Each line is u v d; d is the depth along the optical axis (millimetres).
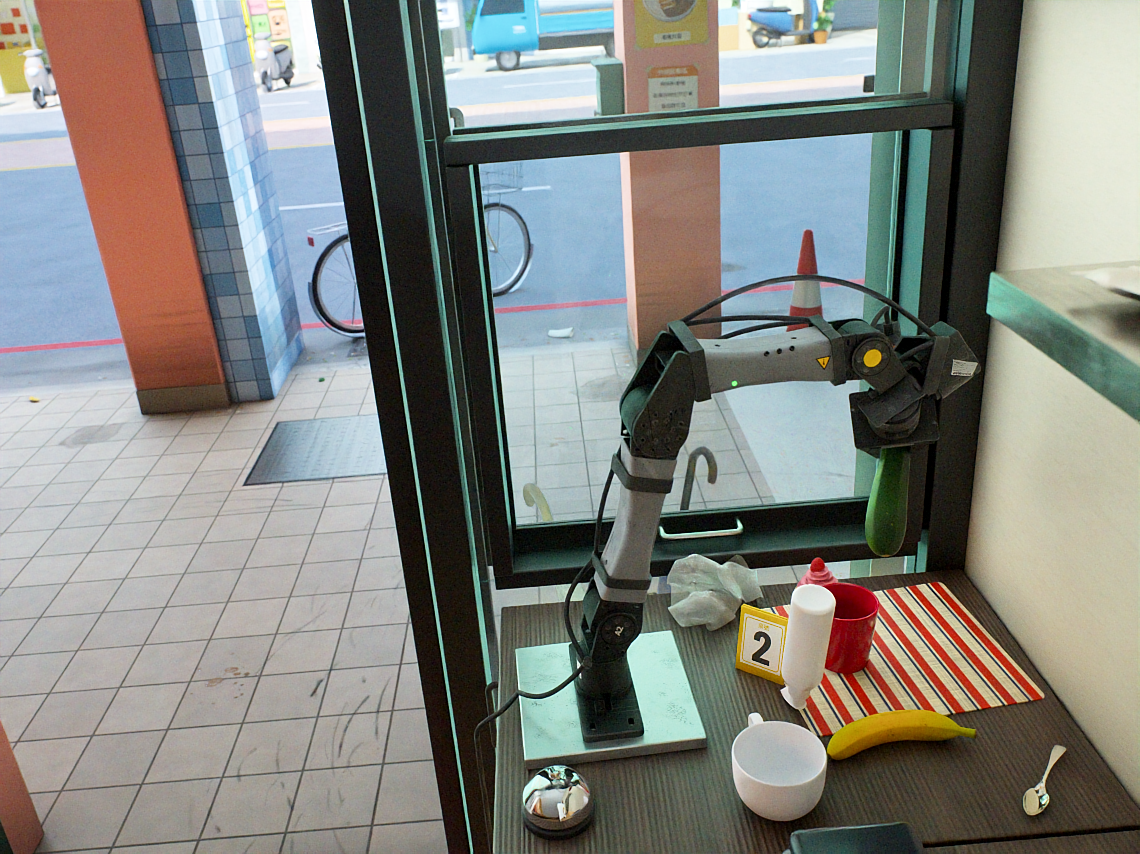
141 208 4404
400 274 1314
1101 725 1167
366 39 1197
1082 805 1099
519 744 1248
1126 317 693
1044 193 1199
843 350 1133
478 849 1725
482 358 1365
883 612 1439
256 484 4010
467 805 1685
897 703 1265
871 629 1296
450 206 1282
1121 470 1082
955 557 1525
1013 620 1378
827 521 1590
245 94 4768
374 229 1349
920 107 1264
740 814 1121
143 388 4741
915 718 1197
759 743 1159
